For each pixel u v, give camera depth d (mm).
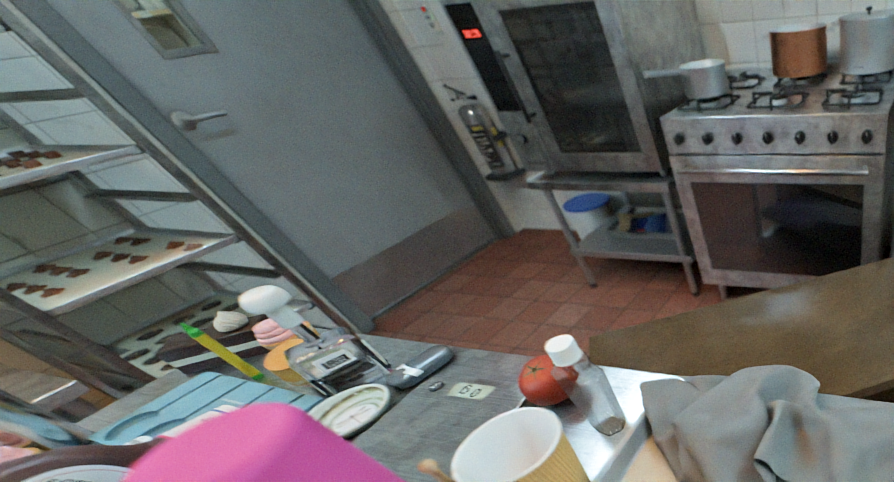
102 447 409
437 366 593
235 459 201
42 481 372
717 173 1662
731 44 2035
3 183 1059
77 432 536
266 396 565
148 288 1653
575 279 2588
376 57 2288
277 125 1974
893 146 1844
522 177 2877
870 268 1563
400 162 2456
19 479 364
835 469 399
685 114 1641
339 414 532
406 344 646
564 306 2380
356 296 2340
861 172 1526
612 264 2687
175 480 194
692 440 417
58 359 1466
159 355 609
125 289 1605
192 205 1727
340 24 2135
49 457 382
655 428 463
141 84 1622
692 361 1270
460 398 522
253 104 1896
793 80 1785
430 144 2592
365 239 2346
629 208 2660
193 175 1722
